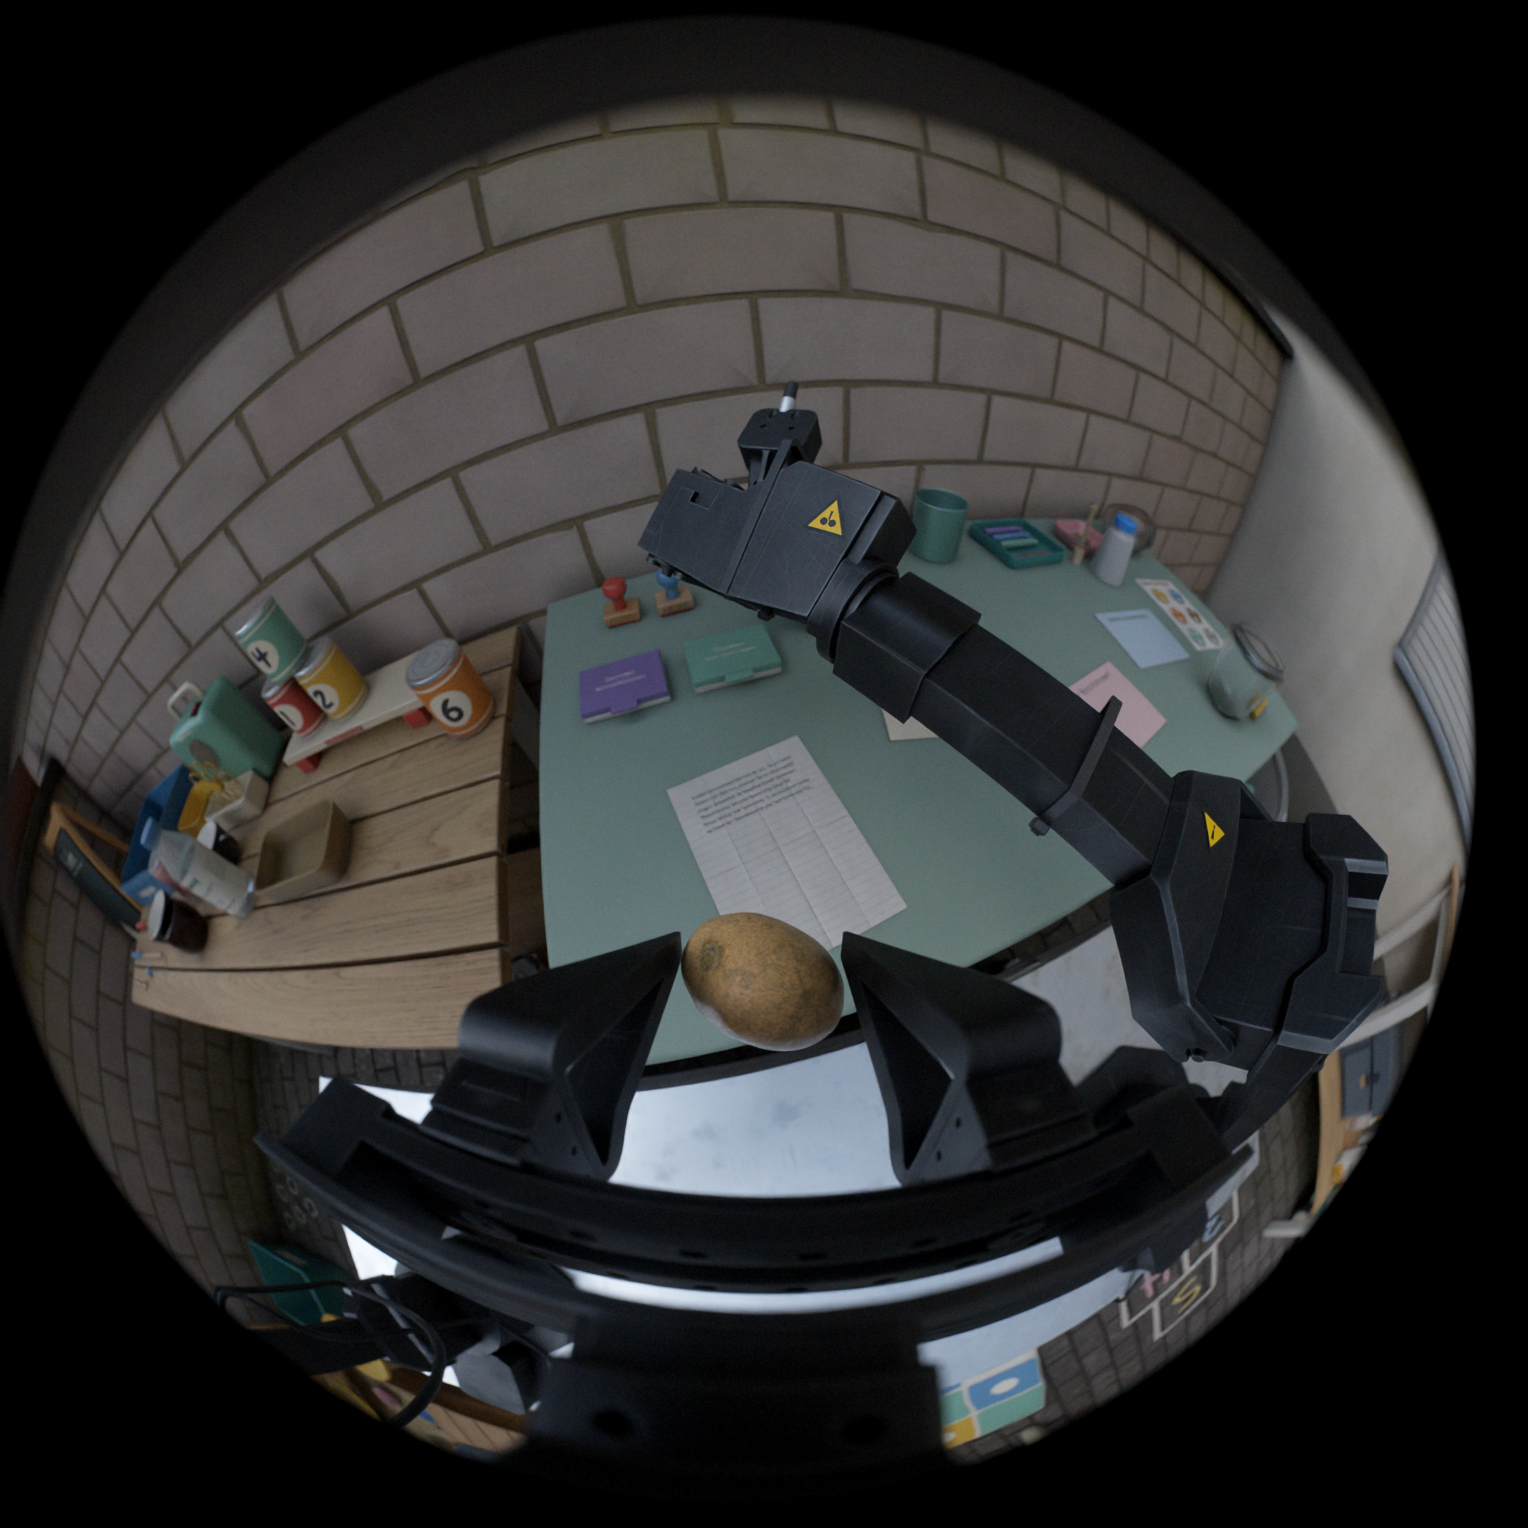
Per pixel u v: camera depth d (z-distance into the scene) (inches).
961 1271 7.20
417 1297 4.39
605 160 5.91
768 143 5.92
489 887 14.80
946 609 5.81
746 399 17.35
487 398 14.08
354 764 19.39
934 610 5.80
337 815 15.89
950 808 13.81
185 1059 17.73
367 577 18.49
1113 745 4.62
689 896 13.23
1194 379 13.43
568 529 20.86
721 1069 26.42
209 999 11.30
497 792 17.20
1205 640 16.90
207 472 8.74
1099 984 12.54
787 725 16.45
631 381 15.50
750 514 6.57
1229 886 3.25
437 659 16.62
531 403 15.01
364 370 10.35
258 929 14.00
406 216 4.96
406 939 13.75
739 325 14.17
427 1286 5.18
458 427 14.64
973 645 5.59
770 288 12.76
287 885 13.78
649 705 17.57
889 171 6.90
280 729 23.26
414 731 20.03
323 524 15.08
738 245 10.77
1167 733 14.05
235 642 16.83
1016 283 11.56
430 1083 31.88
